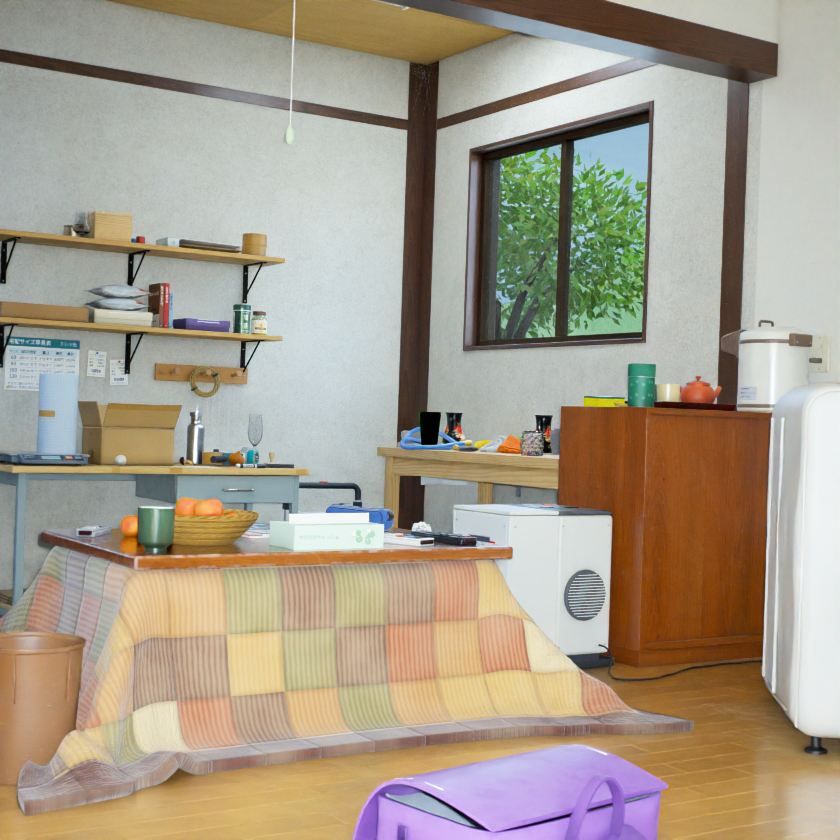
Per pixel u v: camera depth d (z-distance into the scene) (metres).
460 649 3.020
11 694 2.372
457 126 6.167
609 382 5.230
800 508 2.810
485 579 3.075
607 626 3.784
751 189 4.635
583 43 4.236
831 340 4.327
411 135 6.349
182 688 2.656
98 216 5.369
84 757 2.359
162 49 5.693
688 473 3.850
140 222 5.656
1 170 5.347
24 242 5.360
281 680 2.777
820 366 4.353
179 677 2.659
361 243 6.222
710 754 2.786
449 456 5.159
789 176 4.494
